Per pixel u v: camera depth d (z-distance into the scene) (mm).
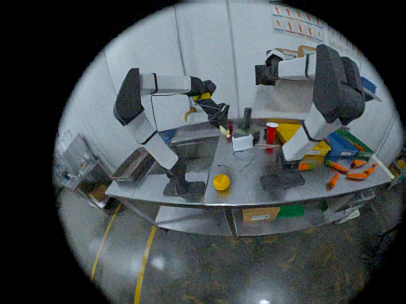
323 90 103
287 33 283
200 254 908
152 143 252
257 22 259
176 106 720
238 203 373
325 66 76
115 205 1390
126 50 271
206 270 783
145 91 175
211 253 915
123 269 629
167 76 204
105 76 352
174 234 1073
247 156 570
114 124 746
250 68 520
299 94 603
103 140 868
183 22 240
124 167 626
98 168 1306
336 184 362
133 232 1045
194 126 835
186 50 412
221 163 547
